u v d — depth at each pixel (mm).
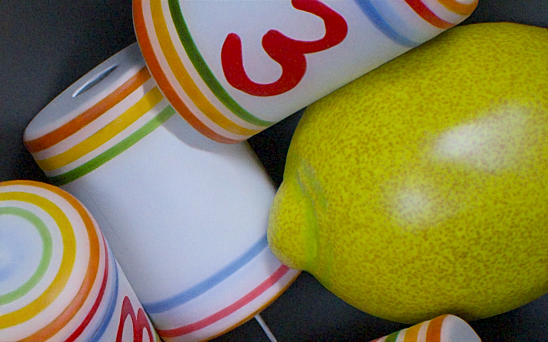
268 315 424
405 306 355
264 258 376
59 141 367
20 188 353
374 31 330
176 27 347
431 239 340
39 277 336
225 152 373
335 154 349
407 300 353
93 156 365
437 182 337
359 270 352
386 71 352
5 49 358
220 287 375
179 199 367
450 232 338
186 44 346
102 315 343
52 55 391
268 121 361
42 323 334
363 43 333
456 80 343
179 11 346
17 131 390
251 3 335
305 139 360
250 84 346
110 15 417
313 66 340
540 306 422
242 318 378
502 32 353
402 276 347
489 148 336
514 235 339
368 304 360
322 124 356
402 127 341
